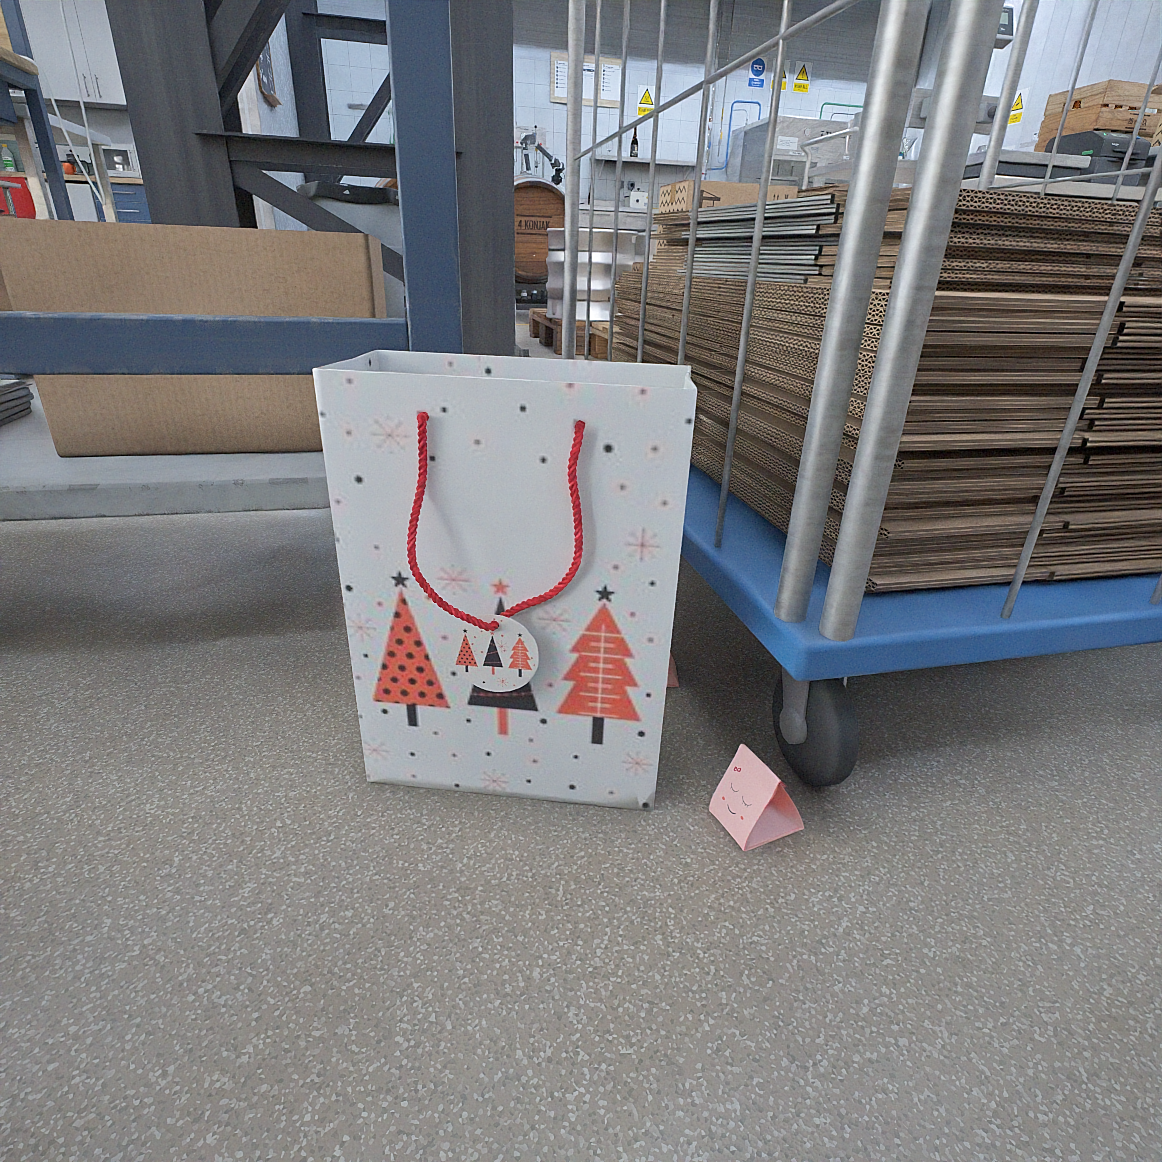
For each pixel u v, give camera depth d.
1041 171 2.420
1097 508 0.513
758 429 0.597
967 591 0.507
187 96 2.147
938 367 0.433
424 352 0.491
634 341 0.919
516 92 6.871
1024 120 6.388
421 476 0.421
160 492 0.581
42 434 0.708
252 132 3.834
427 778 0.534
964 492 0.475
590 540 0.433
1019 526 0.499
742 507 0.666
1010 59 1.039
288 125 4.801
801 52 7.298
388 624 0.477
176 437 0.646
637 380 0.482
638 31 6.885
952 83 0.308
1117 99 2.752
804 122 6.564
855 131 3.026
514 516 0.432
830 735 0.505
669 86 7.153
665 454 0.404
